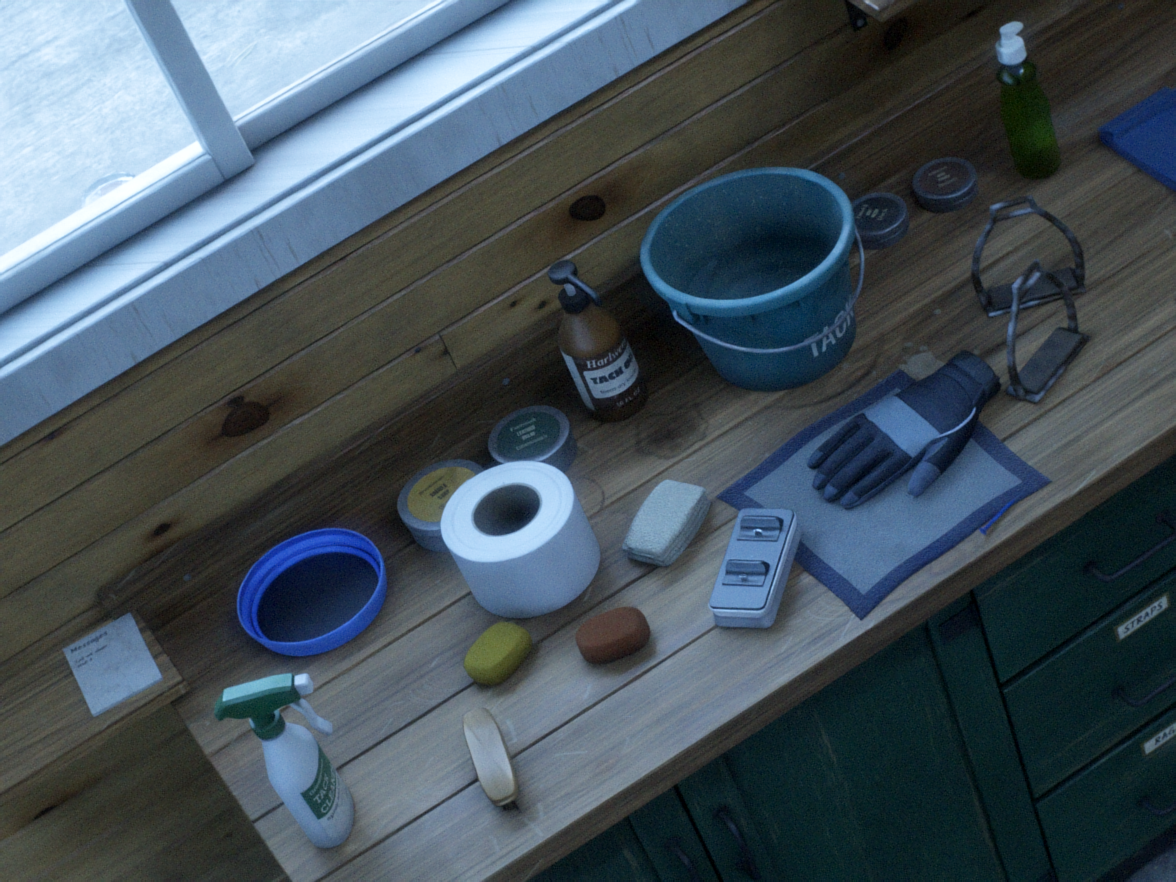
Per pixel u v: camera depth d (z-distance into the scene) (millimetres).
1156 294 2867
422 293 2911
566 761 2640
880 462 2785
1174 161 2994
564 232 2965
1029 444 2763
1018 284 2721
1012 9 3123
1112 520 2829
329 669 2835
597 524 2872
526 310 3003
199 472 2893
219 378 2833
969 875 3103
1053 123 3132
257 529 2952
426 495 2922
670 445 2928
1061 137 3109
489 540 2752
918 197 3078
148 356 2768
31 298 2736
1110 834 3204
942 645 2798
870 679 2779
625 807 2607
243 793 2741
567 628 2773
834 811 2884
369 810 2672
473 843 2599
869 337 2957
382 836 2641
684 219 2955
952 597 2685
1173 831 3399
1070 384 2808
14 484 2772
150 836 3177
